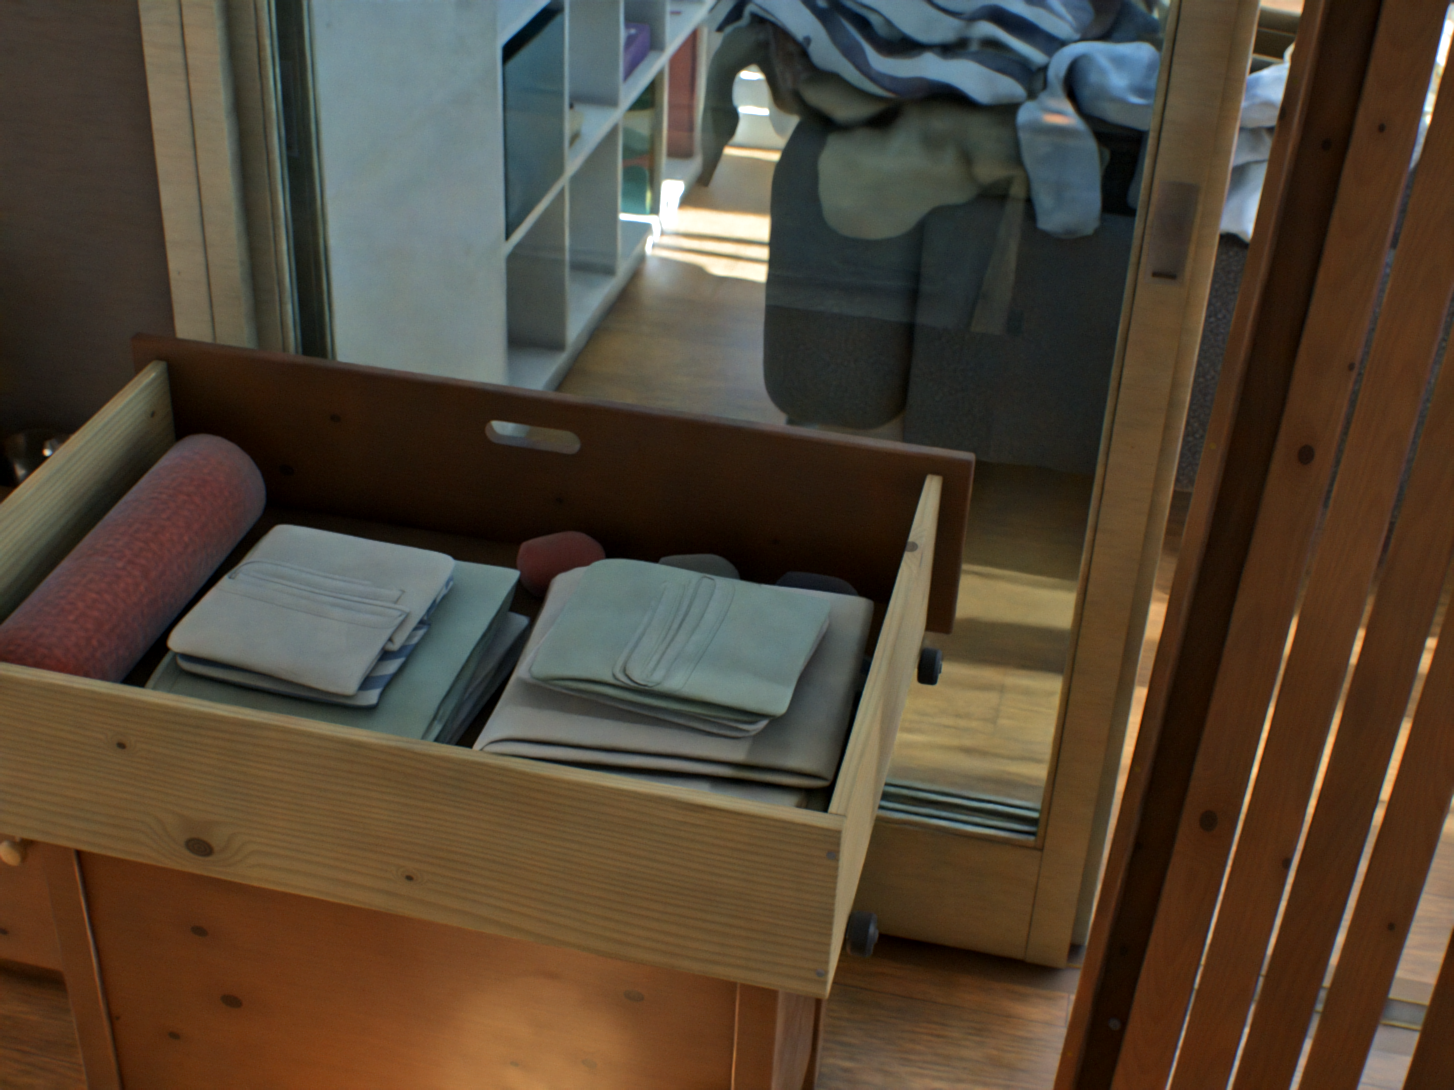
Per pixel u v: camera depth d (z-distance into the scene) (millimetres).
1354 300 1826
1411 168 3002
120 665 1886
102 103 2178
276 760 1664
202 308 2272
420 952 1904
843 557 2116
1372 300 1820
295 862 1722
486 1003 1920
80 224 2268
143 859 1767
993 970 2533
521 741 1732
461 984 1914
